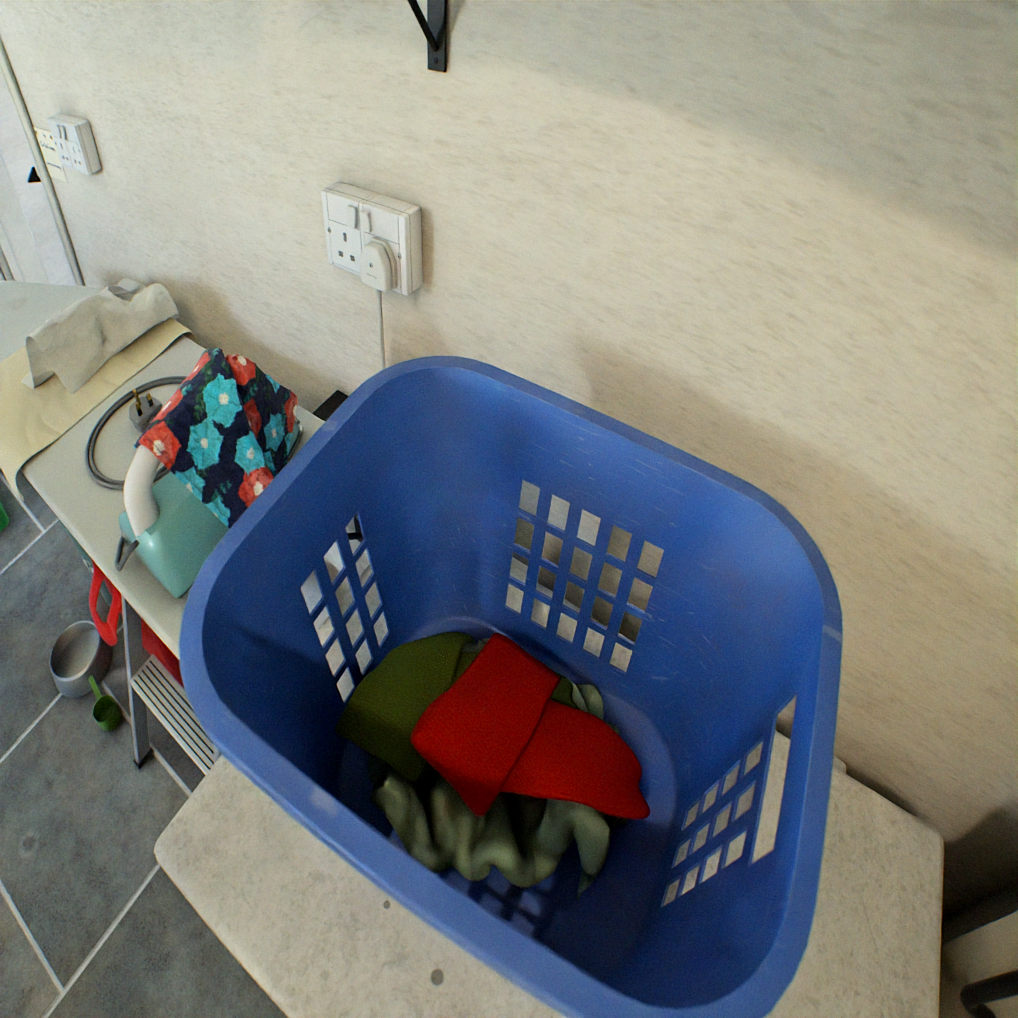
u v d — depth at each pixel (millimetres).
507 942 281
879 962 486
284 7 615
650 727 638
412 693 517
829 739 352
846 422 509
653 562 748
